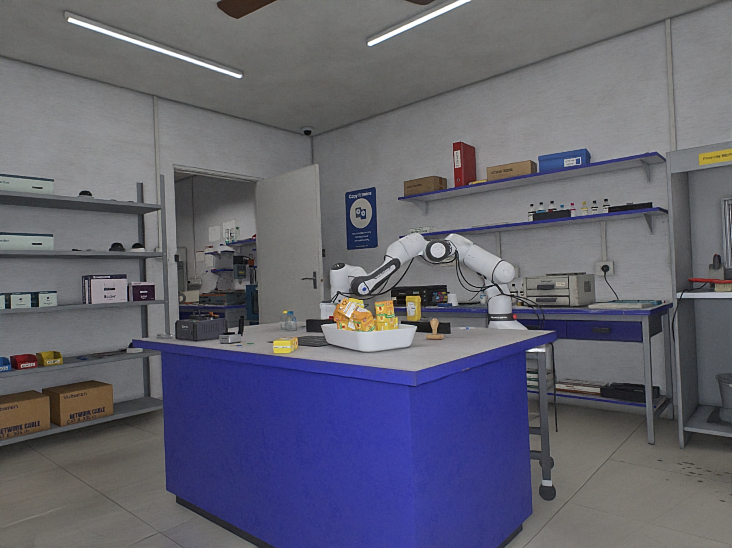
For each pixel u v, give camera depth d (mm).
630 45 3319
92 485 2490
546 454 2112
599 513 1991
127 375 3843
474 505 1563
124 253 3479
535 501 2117
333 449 1520
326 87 4064
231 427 1888
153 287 3688
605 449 2699
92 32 3049
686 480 2265
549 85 3685
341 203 5139
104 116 3787
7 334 3271
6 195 2979
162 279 4085
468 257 2307
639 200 3301
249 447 1813
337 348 1662
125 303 3471
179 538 1929
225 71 3585
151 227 4031
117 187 3840
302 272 4408
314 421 1576
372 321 1560
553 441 2861
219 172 4548
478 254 2303
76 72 3596
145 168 4012
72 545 1908
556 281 3158
